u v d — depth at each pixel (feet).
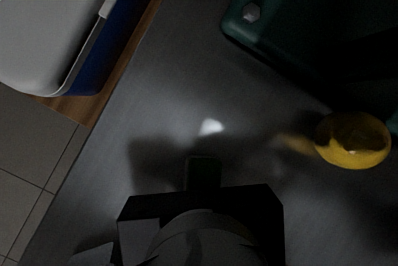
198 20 0.942
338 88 0.919
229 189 0.751
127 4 1.711
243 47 0.967
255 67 0.980
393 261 1.125
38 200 3.466
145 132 0.966
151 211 0.666
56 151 3.422
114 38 1.843
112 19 1.587
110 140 0.957
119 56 2.281
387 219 1.101
